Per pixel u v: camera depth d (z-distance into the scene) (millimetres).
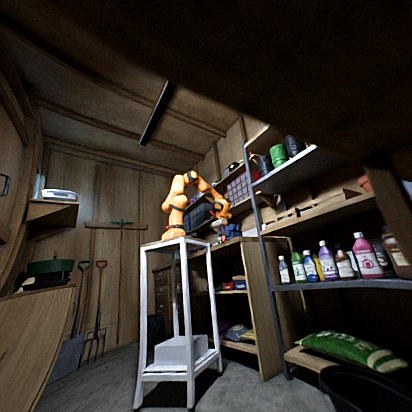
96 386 1803
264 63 300
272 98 358
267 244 1744
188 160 3468
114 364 2137
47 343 1770
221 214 2176
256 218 1659
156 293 3016
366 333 1411
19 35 1902
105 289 2816
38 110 2380
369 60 331
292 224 1388
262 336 1428
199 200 2943
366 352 1129
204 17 249
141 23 250
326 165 1529
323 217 1306
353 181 1519
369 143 529
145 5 240
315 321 1664
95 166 3264
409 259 510
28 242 2469
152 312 3033
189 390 1190
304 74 325
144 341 1392
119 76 2112
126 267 3038
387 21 300
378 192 559
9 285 2292
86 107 2420
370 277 1099
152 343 2321
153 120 2318
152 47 267
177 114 2519
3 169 1585
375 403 878
